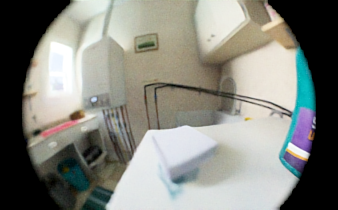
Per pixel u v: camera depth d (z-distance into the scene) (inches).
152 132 10.01
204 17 17.13
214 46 18.29
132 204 2.28
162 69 33.73
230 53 19.77
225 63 28.24
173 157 4.07
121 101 31.64
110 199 20.25
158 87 33.62
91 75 22.21
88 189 20.96
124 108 38.24
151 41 29.86
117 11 23.39
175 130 7.37
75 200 11.54
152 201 2.55
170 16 26.18
